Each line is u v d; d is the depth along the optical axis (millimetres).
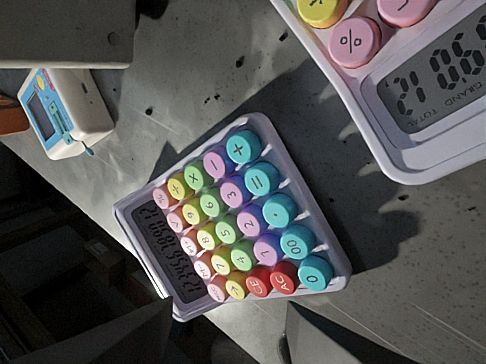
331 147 134
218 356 887
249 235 154
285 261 157
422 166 89
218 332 1431
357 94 106
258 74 141
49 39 124
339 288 143
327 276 136
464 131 80
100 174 265
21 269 1946
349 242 146
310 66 126
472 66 82
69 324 1733
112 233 294
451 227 117
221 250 179
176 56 166
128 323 61
